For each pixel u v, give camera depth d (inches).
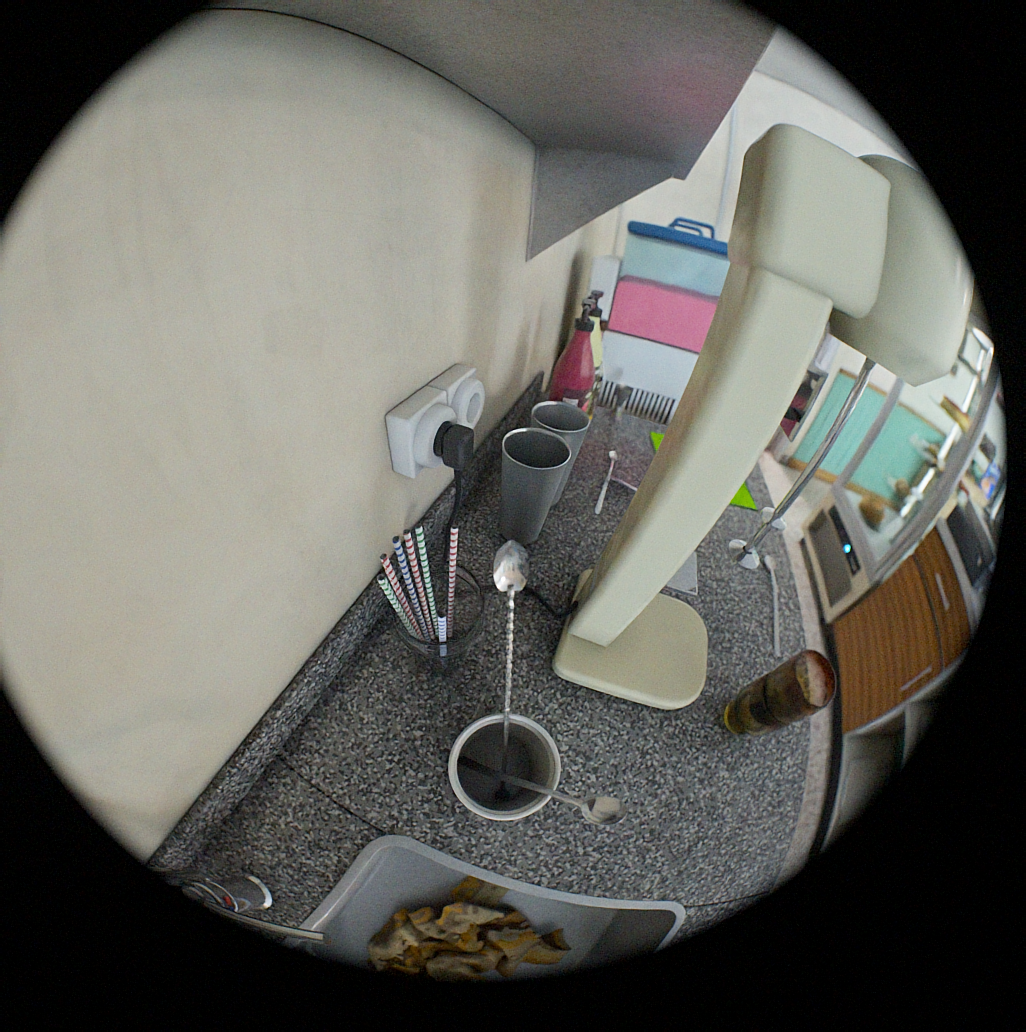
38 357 2.30
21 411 2.18
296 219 6.06
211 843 5.11
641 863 6.21
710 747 9.91
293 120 4.59
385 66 5.45
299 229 6.26
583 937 4.70
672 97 6.18
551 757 7.93
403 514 15.94
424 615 13.13
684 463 7.17
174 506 5.57
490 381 21.60
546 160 16.30
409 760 10.34
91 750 2.62
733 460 6.46
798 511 69.47
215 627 7.07
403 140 7.59
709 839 6.26
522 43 4.86
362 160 6.79
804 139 2.36
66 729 2.15
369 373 10.51
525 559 8.22
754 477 25.62
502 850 7.44
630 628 14.05
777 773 7.74
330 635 12.38
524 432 17.83
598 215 17.17
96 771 2.41
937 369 2.44
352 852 6.84
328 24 3.26
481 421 22.43
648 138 10.83
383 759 10.25
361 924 5.39
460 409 14.30
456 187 10.91
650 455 27.57
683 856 5.96
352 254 8.02
